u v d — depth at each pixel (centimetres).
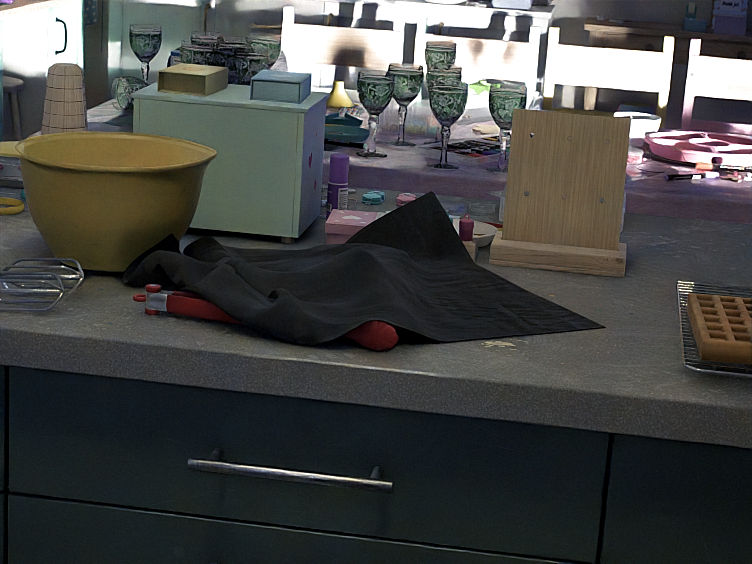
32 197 177.1
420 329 162.2
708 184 337.5
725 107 675.7
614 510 156.6
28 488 165.9
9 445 165.0
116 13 665.1
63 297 169.9
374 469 158.4
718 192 329.8
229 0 656.4
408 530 160.4
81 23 659.7
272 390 155.8
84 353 158.0
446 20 644.7
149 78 670.5
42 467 165.0
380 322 157.8
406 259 185.5
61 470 164.8
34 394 163.2
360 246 188.6
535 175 196.0
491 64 544.5
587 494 156.6
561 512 157.5
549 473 156.7
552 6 664.9
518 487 157.5
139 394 161.4
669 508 155.7
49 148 187.3
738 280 194.8
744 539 155.2
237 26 658.5
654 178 340.2
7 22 627.9
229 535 163.6
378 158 342.7
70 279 169.5
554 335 167.6
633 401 150.5
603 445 155.1
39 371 162.5
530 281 188.3
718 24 639.0
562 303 179.8
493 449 157.0
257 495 162.1
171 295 164.3
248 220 198.0
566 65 541.5
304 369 154.8
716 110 676.5
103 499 164.8
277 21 655.5
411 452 158.4
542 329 169.0
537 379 153.1
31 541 167.3
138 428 162.3
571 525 157.6
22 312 163.7
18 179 223.2
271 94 196.8
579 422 151.8
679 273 196.4
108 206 173.3
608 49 538.5
